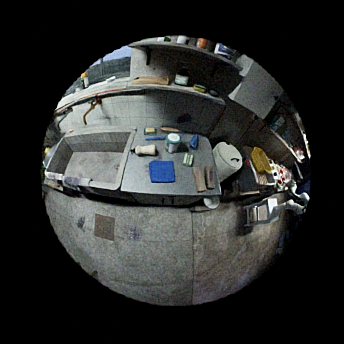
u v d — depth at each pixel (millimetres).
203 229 1272
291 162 1328
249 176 896
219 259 1037
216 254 1083
